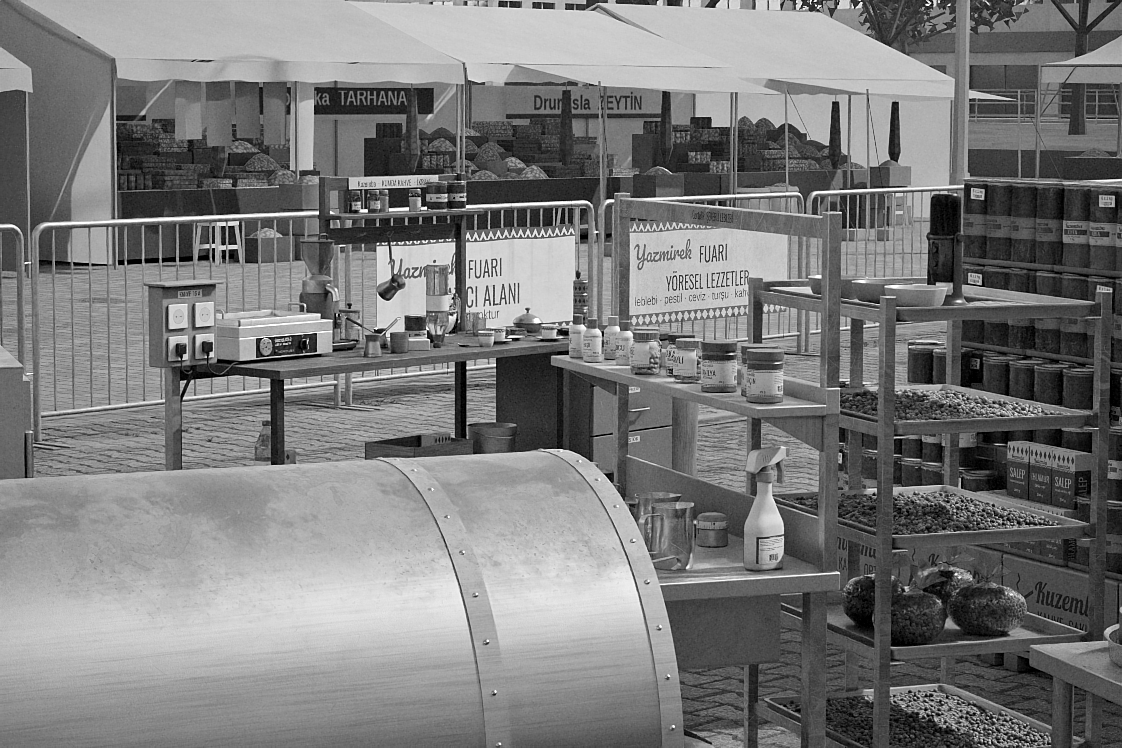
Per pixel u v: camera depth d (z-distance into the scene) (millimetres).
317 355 9975
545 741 3515
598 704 3549
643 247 17109
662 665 3595
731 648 5000
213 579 3433
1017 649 5387
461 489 3692
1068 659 4290
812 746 5049
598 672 3559
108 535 3446
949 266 5500
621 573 3636
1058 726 4383
